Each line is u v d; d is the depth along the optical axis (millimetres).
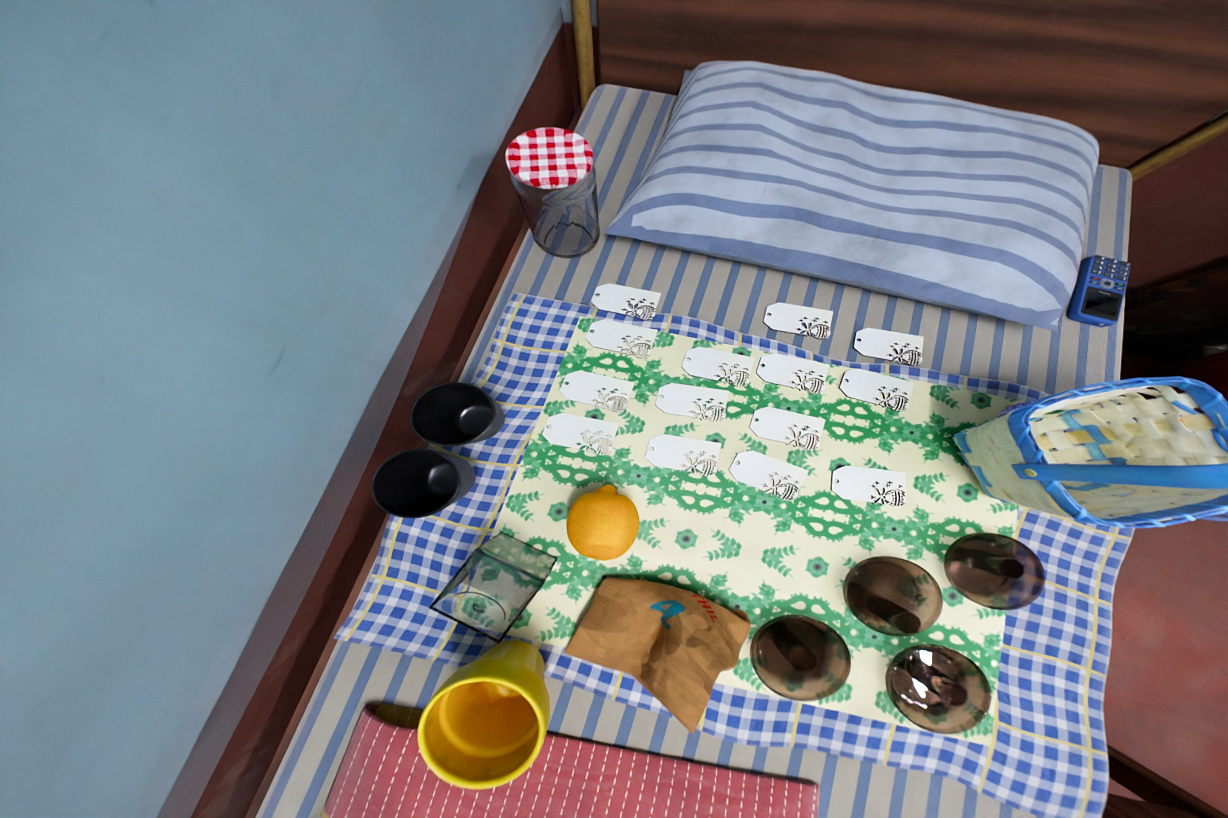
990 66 477
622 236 519
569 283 503
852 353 482
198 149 219
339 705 396
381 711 392
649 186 445
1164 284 795
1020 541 432
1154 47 428
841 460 450
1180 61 435
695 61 542
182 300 236
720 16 483
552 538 431
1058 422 455
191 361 251
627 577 422
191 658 326
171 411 250
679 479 445
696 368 472
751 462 446
